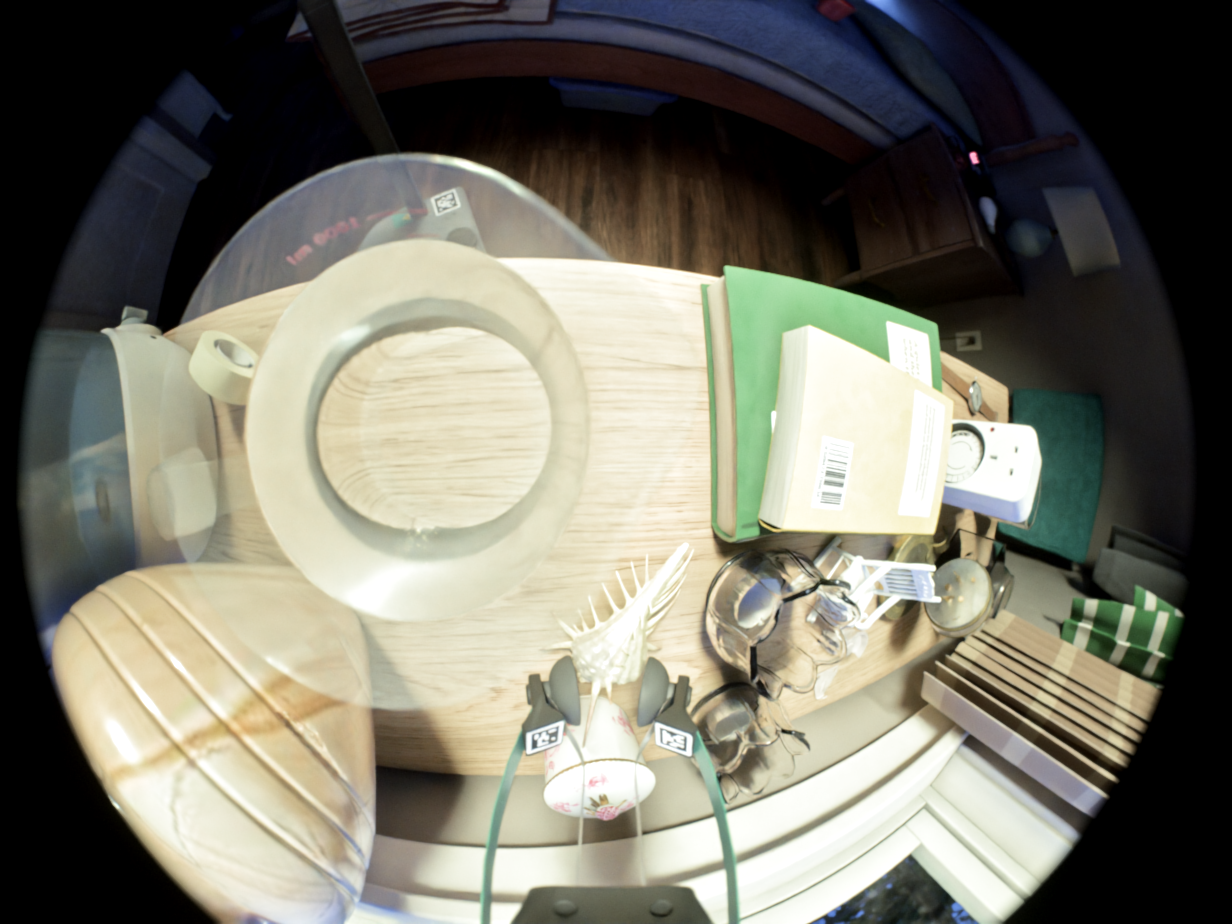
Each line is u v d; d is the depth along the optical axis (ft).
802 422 0.552
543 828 0.635
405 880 0.360
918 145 1.460
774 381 0.616
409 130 2.150
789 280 0.592
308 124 1.734
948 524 0.994
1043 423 1.588
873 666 1.016
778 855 0.438
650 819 0.673
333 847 0.165
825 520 0.595
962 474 0.738
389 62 1.152
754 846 0.516
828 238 3.209
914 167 1.649
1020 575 1.558
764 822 0.585
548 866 0.494
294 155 1.825
